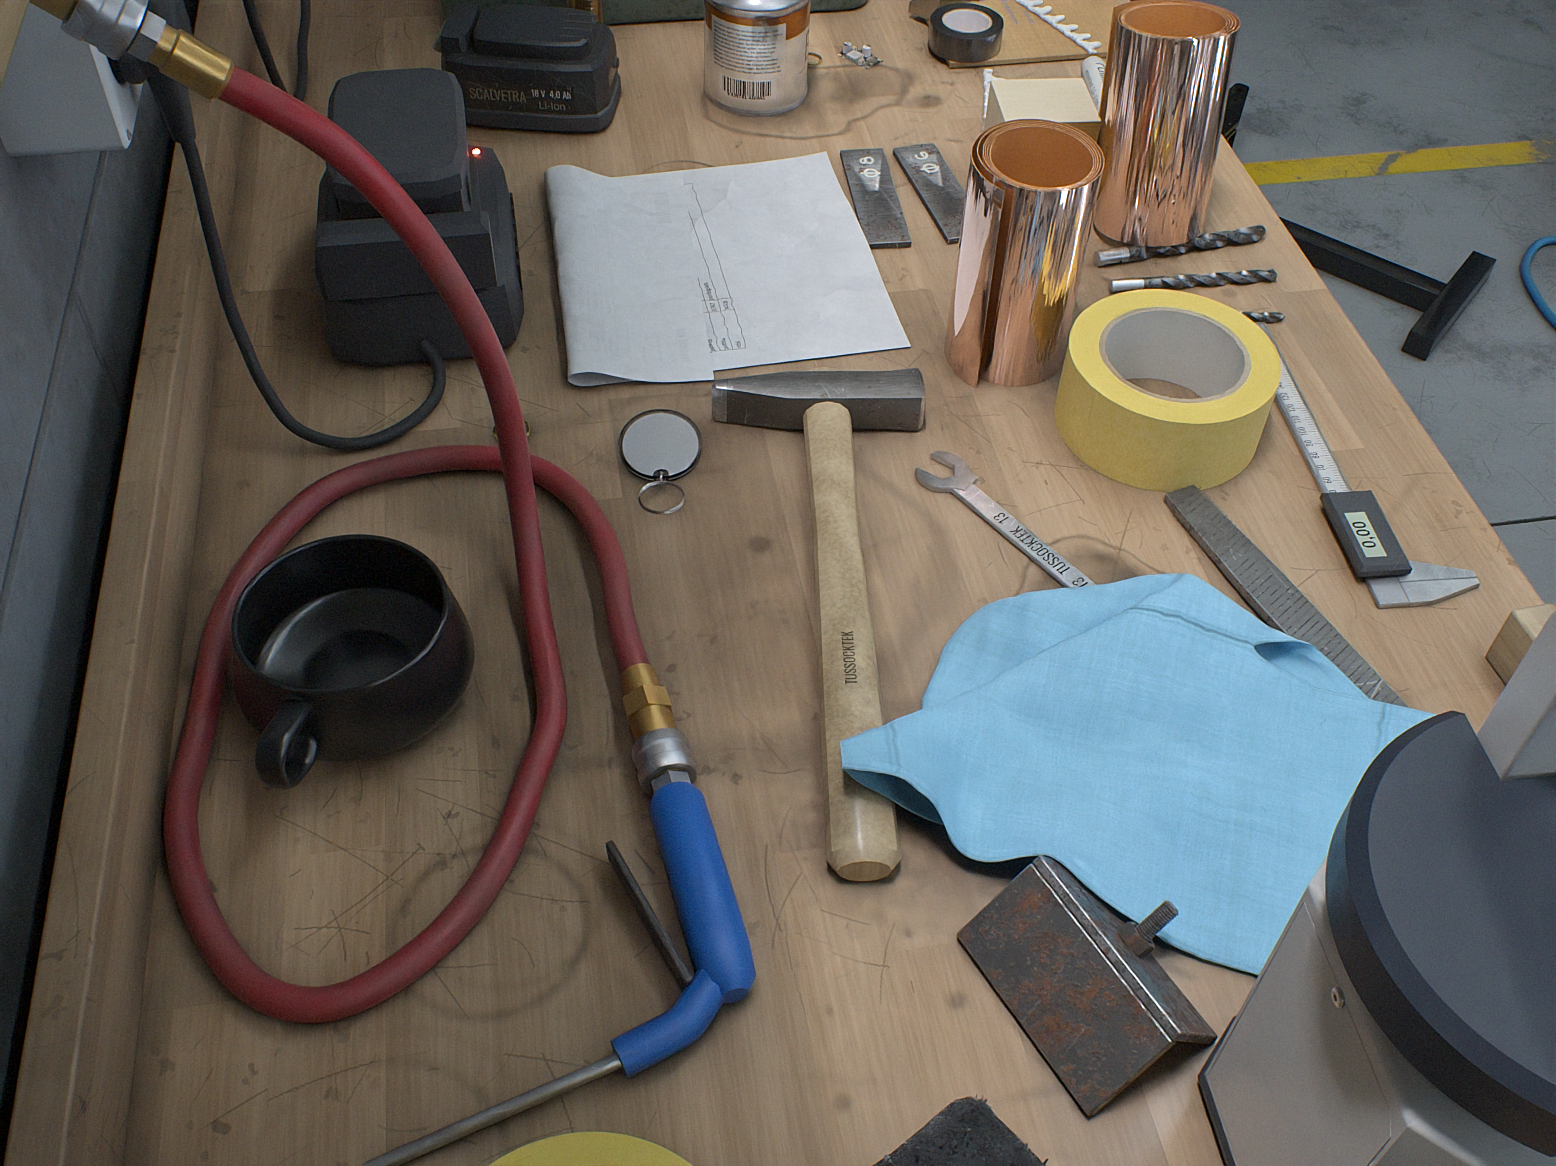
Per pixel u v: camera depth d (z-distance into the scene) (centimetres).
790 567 77.2
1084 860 63.9
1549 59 298.2
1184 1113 58.4
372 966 61.6
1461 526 80.6
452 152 82.1
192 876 62.7
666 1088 58.5
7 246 66.2
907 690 72.0
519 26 101.7
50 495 68.1
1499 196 264.7
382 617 72.9
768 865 65.3
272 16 114.2
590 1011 60.5
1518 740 44.2
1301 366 89.3
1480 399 227.3
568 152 102.7
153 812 64.6
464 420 84.1
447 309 84.5
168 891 63.7
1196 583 71.9
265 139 102.7
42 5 52.1
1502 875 42.6
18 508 63.9
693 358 87.9
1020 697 69.6
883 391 82.7
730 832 66.4
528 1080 58.5
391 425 83.7
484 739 69.4
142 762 63.8
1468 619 76.1
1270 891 64.6
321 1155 56.4
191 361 80.8
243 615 67.9
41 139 67.4
